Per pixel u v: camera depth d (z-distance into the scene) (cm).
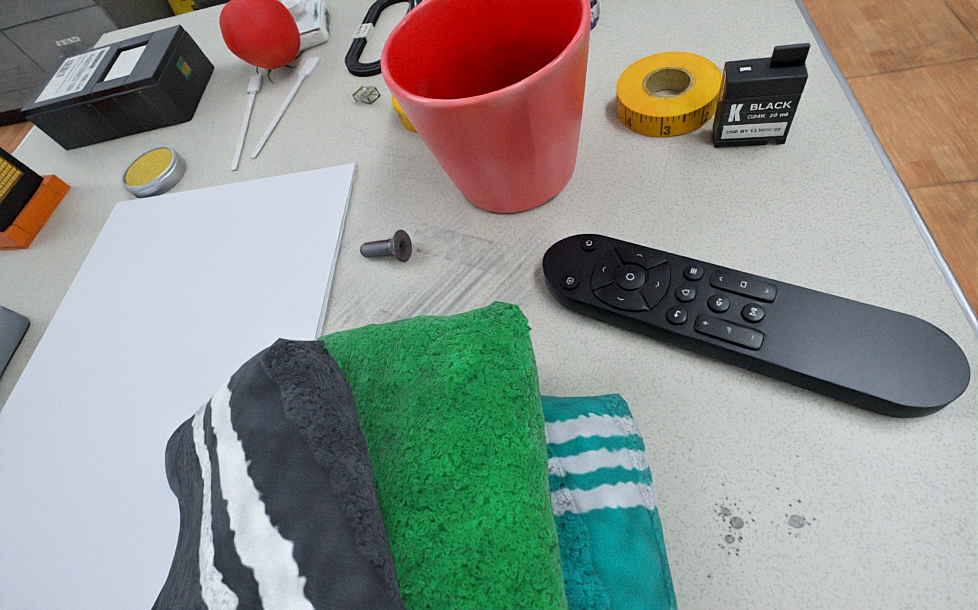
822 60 31.1
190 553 17.6
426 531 15.8
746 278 22.9
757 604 17.9
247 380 17.0
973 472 18.5
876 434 19.9
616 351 24.2
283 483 15.0
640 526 17.5
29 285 37.6
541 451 17.3
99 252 37.1
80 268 36.6
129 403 28.9
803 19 33.5
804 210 25.9
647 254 24.8
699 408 21.9
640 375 23.3
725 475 20.3
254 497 15.1
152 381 29.4
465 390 17.3
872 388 19.5
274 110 42.6
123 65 44.2
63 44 192.7
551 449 19.1
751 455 20.5
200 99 46.3
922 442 19.4
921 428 19.6
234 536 14.9
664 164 29.6
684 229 26.9
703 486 20.3
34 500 26.9
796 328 21.4
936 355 19.6
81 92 42.5
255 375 16.8
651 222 27.7
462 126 22.9
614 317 23.9
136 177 39.7
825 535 18.5
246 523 14.9
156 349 30.6
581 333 25.1
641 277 24.3
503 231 29.8
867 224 24.7
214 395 18.5
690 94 29.9
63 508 26.2
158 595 22.2
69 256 38.3
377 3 47.2
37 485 27.4
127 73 43.2
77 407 29.6
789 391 21.4
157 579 23.1
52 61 199.3
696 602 18.4
